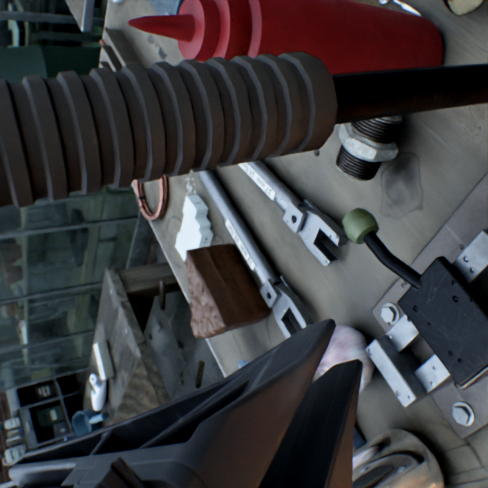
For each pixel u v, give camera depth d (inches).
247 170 19.30
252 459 4.38
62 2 160.80
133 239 122.03
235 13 8.62
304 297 18.72
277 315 19.31
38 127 3.39
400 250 14.37
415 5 12.57
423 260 13.28
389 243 14.70
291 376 5.29
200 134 4.05
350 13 10.15
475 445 12.96
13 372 265.35
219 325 19.58
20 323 134.77
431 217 13.26
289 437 6.10
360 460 13.37
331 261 16.23
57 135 3.44
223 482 4.03
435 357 11.40
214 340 26.00
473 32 11.31
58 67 63.71
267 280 19.16
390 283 14.89
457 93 5.78
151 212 30.82
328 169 16.53
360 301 16.13
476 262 10.13
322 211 17.11
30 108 3.41
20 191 3.50
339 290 16.95
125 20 30.47
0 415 248.58
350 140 13.03
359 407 16.90
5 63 60.80
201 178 22.77
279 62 4.40
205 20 8.65
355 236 11.64
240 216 21.46
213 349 26.27
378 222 14.96
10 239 122.48
